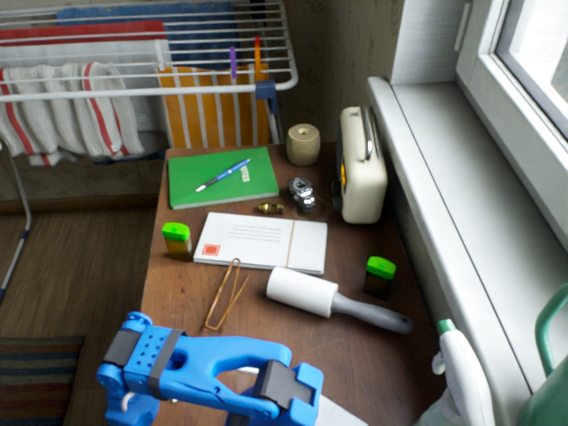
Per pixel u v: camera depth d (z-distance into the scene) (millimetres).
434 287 749
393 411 637
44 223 2095
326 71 1690
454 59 899
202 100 1305
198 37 1537
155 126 1455
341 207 844
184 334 437
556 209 594
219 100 1308
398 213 913
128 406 460
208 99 1305
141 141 1526
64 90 1246
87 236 2038
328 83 1659
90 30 1374
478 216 668
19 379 1574
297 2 1595
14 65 1296
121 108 1327
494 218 665
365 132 810
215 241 836
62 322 1738
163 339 424
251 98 1305
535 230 649
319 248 823
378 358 691
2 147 1905
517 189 707
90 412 1503
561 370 388
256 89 1145
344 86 1377
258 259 806
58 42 1386
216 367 415
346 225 880
